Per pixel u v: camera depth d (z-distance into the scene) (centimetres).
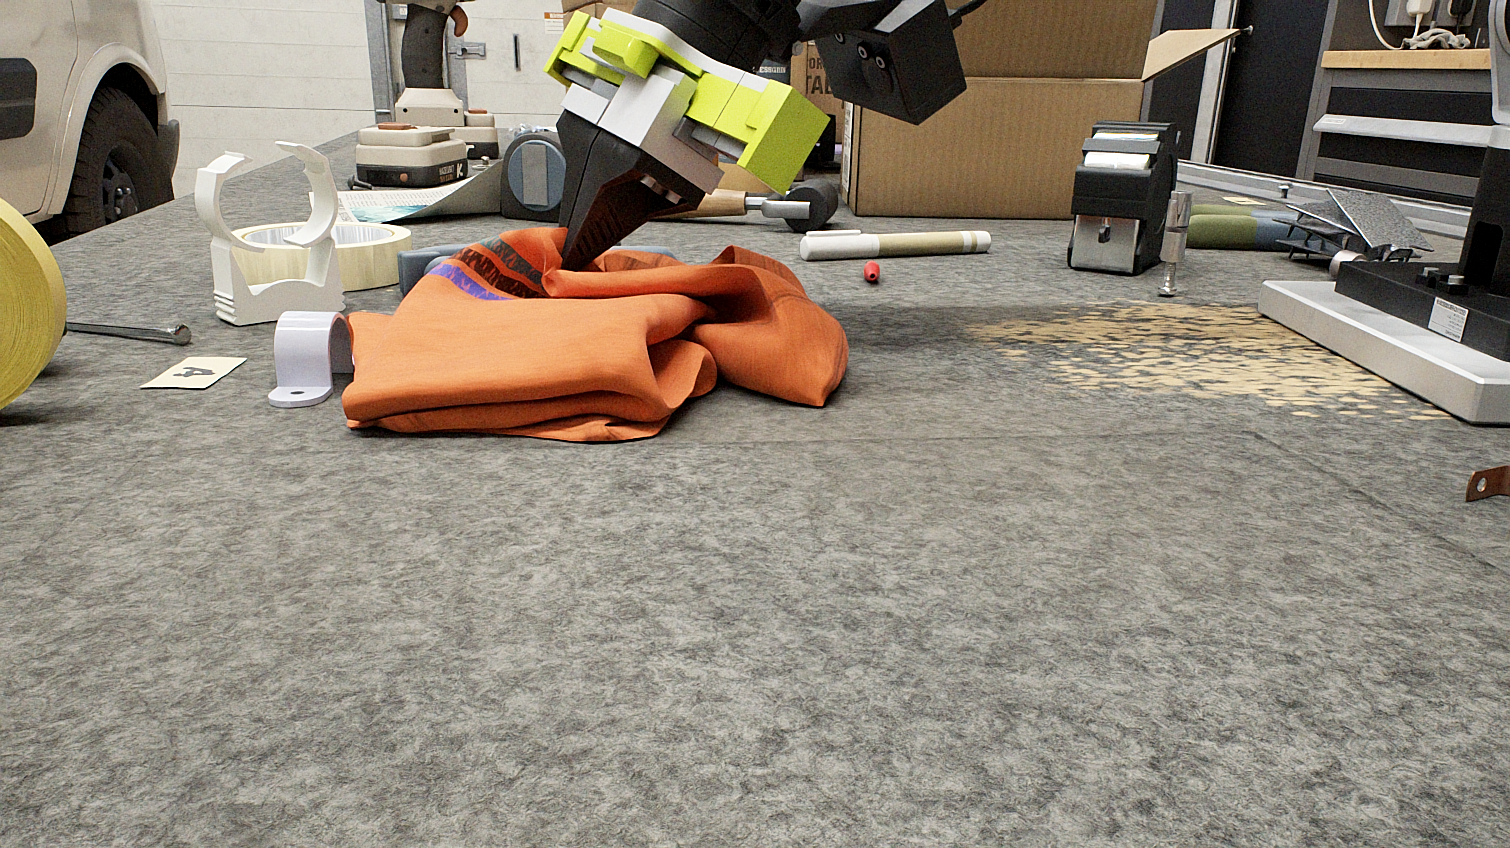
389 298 58.9
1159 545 29.6
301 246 53.5
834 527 30.2
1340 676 23.3
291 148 52.6
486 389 37.3
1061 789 19.6
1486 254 49.9
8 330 37.3
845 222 89.9
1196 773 20.2
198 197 51.1
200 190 51.0
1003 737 21.0
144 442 37.0
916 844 18.1
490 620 24.8
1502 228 47.7
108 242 72.2
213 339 49.9
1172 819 18.9
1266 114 272.1
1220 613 26.0
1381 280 52.1
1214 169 125.1
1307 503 32.7
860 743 20.7
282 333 42.1
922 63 48.3
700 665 23.1
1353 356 49.7
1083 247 70.3
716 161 115.5
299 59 546.6
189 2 532.6
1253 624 25.5
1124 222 68.5
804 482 33.4
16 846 17.8
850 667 23.2
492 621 24.8
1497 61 49.3
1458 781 20.2
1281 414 42.6
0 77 279.5
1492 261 51.9
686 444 36.3
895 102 49.7
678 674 22.7
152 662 23.0
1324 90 250.9
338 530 29.4
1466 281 50.3
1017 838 18.4
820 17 47.2
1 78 280.0
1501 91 49.7
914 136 91.0
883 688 22.4
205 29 537.1
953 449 36.4
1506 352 43.4
